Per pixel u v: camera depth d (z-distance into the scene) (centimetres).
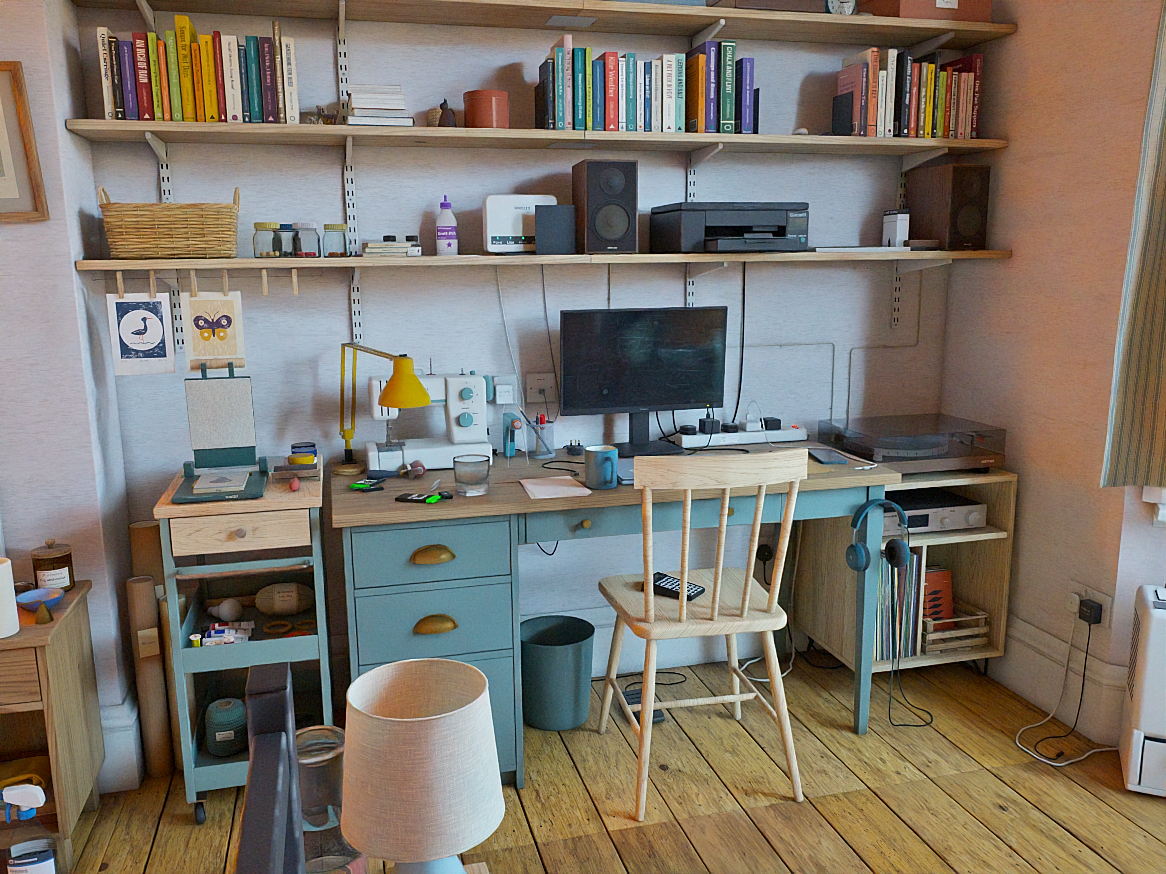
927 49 278.6
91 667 225.1
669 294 284.0
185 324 225.5
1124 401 232.1
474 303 269.9
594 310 262.7
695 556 301.8
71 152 219.6
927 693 283.9
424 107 257.0
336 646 276.1
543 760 248.6
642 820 220.5
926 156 282.1
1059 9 254.2
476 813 89.0
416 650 221.8
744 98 254.9
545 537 225.8
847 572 276.5
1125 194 236.9
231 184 248.5
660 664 302.9
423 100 256.6
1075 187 252.5
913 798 229.0
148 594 234.8
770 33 267.4
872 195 294.7
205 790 218.5
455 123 241.0
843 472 244.8
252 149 248.2
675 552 299.8
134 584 232.9
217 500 209.5
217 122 222.5
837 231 294.0
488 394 257.5
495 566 223.0
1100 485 235.8
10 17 203.3
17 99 202.9
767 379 297.0
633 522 230.9
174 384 253.8
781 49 279.1
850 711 273.9
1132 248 224.2
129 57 216.9
